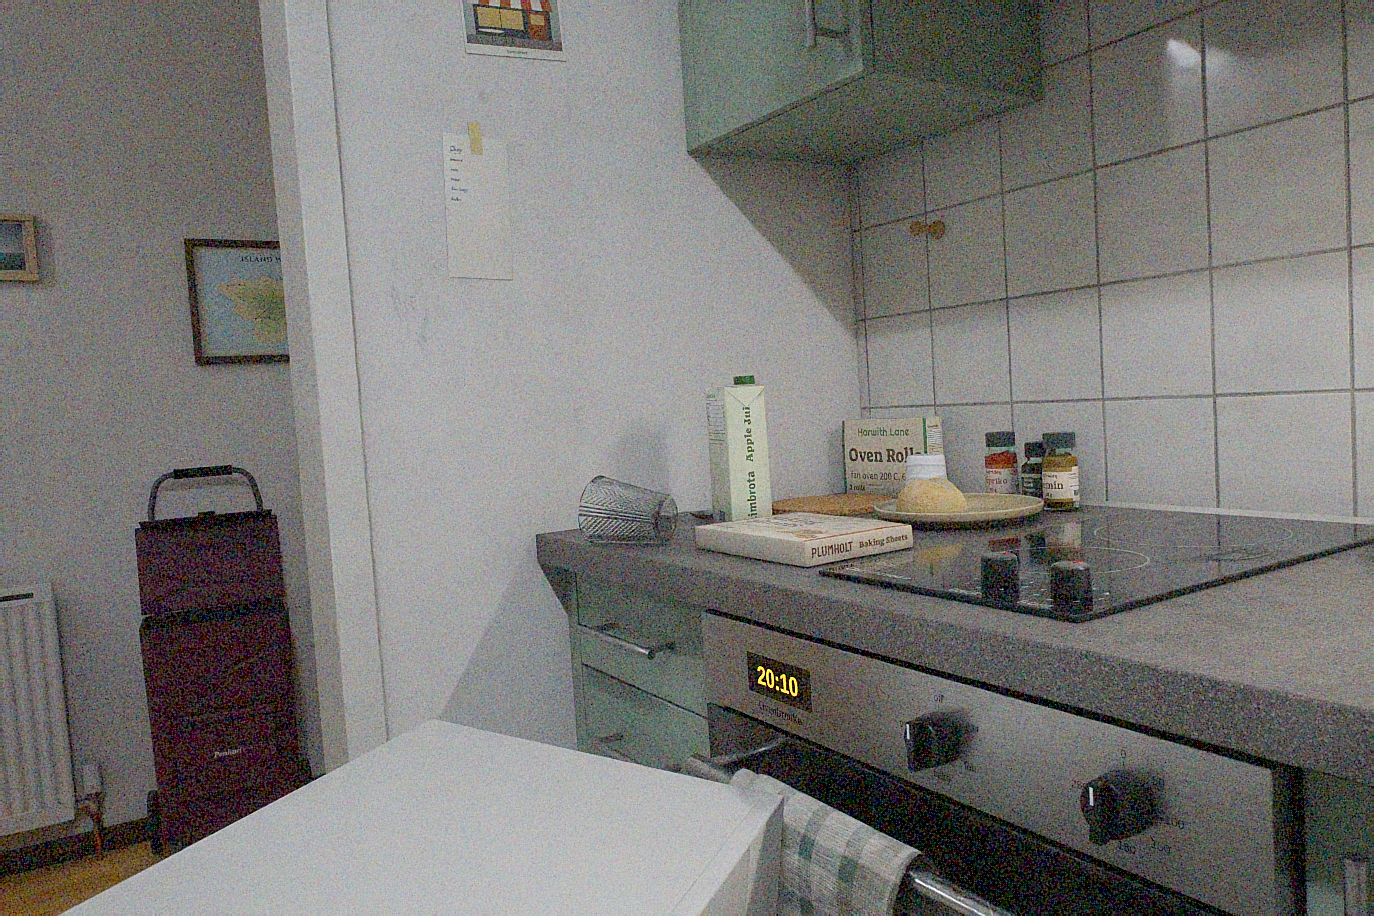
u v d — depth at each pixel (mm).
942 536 1137
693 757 987
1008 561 811
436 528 1311
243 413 2760
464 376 1328
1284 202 1090
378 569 1271
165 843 2614
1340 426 1061
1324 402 1073
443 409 1313
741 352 1569
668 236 1494
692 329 1519
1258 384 1131
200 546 2594
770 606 922
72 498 2547
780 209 1605
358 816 742
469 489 1334
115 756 2608
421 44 1290
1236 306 1144
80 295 2549
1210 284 1168
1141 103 1222
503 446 1359
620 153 1448
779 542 1019
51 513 2523
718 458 1294
